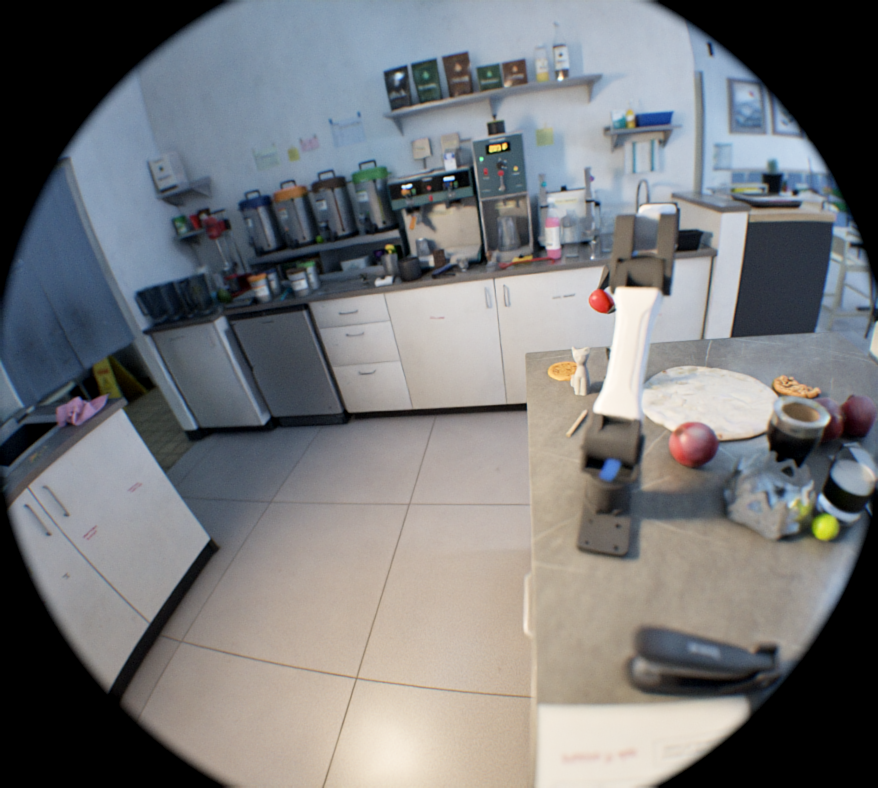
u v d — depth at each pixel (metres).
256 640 1.417
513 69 1.835
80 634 1.101
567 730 0.357
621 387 0.548
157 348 2.496
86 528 1.220
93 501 1.261
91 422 1.266
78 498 1.206
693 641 0.349
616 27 1.735
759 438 0.657
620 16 1.696
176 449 2.781
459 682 1.192
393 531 1.795
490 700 1.128
